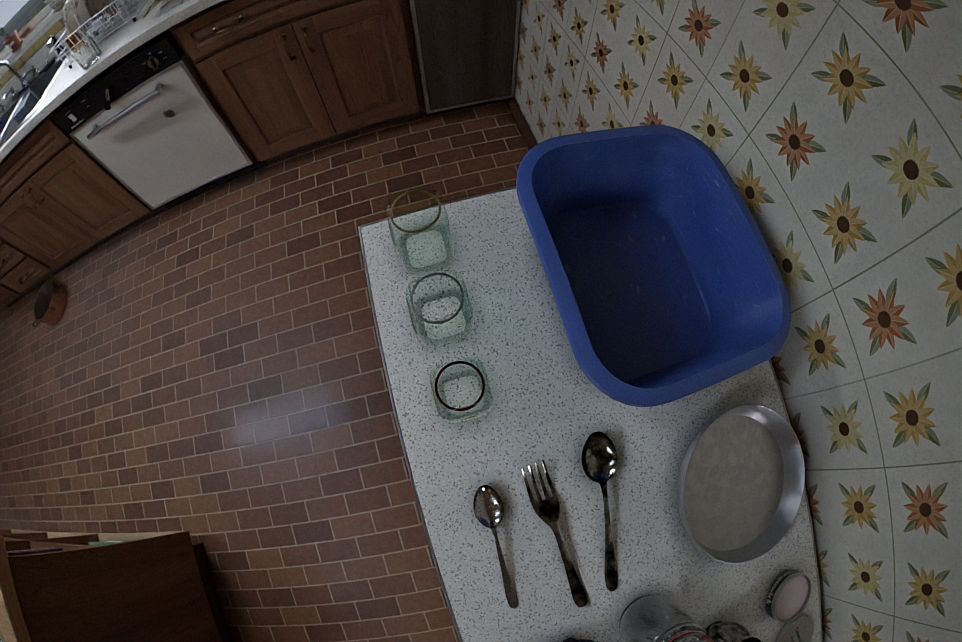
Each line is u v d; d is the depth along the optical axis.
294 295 1.403
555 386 0.541
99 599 0.536
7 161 0.708
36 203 0.971
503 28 1.206
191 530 1.129
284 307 1.389
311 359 1.330
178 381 1.303
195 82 0.978
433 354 0.556
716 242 0.518
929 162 0.204
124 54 0.715
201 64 0.936
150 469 1.192
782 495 0.475
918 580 0.226
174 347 1.346
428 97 1.454
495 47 1.287
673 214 0.595
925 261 0.243
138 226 1.539
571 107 1.079
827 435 0.445
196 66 0.946
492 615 0.446
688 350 0.548
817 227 0.405
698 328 0.558
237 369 1.319
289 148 1.475
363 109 1.429
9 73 0.672
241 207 1.534
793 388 0.518
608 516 0.472
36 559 0.401
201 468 1.205
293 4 0.893
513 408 0.533
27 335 1.369
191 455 1.218
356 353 1.336
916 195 0.234
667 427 0.520
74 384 1.289
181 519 1.139
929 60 0.151
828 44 0.271
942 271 0.221
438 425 0.527
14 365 1.311
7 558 0.306
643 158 0.536
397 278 0.591
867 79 0.242
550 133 1.321
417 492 0.500
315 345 1.345
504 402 0.535
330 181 1.555
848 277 0.370
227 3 0.784
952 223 0.195
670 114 0.654
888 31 0.182
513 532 0.483
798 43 0.313
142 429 1.240
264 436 1.248
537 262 0.596
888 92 0.222
